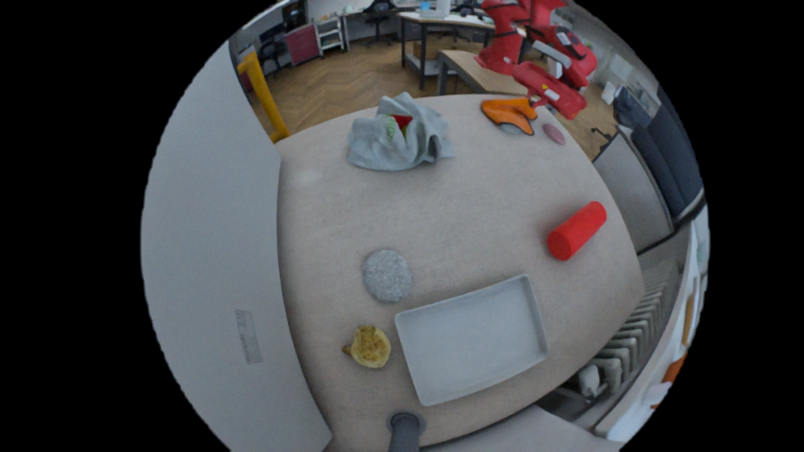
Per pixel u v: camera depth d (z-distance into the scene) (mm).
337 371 244
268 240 254
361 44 2466
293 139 389
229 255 154
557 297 292
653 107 1279
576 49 195
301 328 261
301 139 388
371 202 334
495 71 600
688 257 159
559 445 109
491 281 299
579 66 243
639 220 654
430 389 241
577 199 362
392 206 333
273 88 1945
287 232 311
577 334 270
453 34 2487
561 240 280
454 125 407
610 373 247
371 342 249
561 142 413
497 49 505
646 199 567
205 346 74
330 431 188
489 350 263
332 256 301
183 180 74
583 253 320
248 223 206
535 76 334
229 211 164
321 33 1809
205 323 87
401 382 245
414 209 332
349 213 326
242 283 168
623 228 349
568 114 316
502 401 235
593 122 1886
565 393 325
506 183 359
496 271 304
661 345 104
